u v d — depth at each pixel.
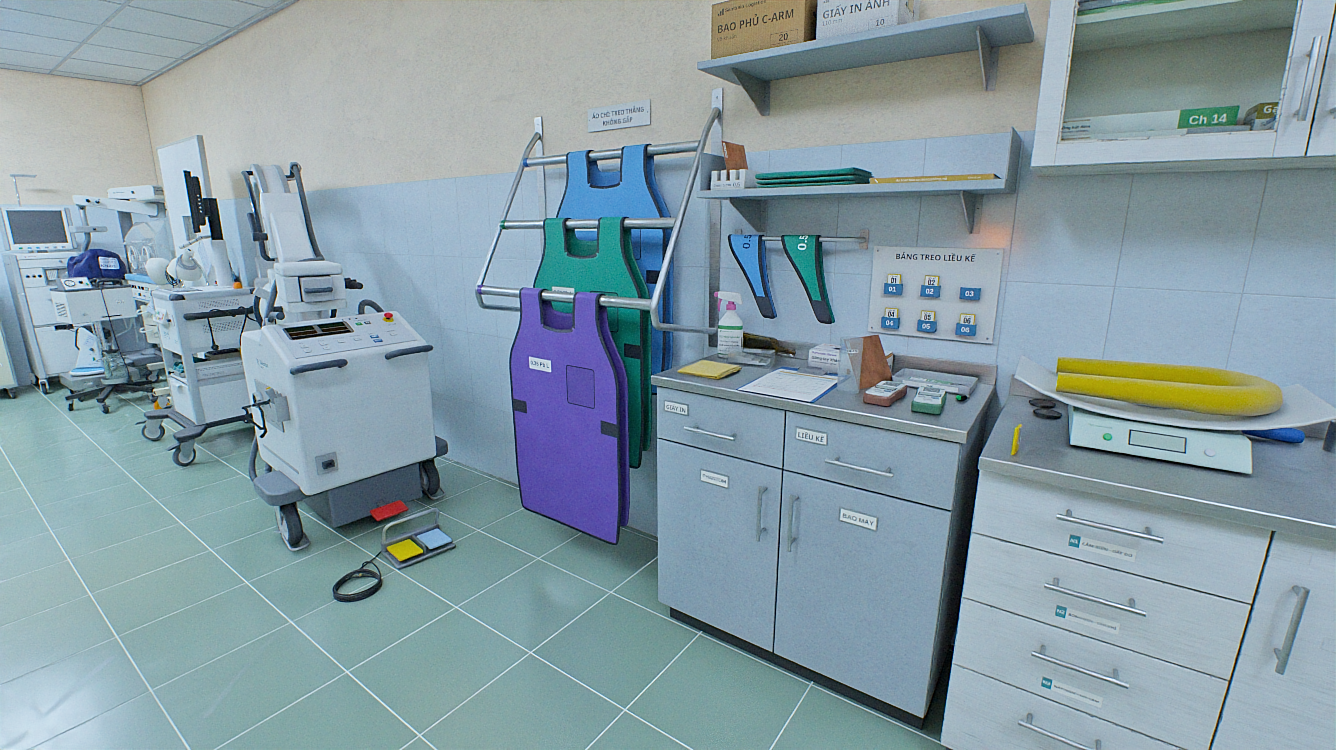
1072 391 1.283
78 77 5.107
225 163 4.614
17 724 1.566
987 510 1.246
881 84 1.710
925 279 1.722
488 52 2.635
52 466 3.334
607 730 1.585
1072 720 1.223
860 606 1.547
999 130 1.560
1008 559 1.240
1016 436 1.201
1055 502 1.167
